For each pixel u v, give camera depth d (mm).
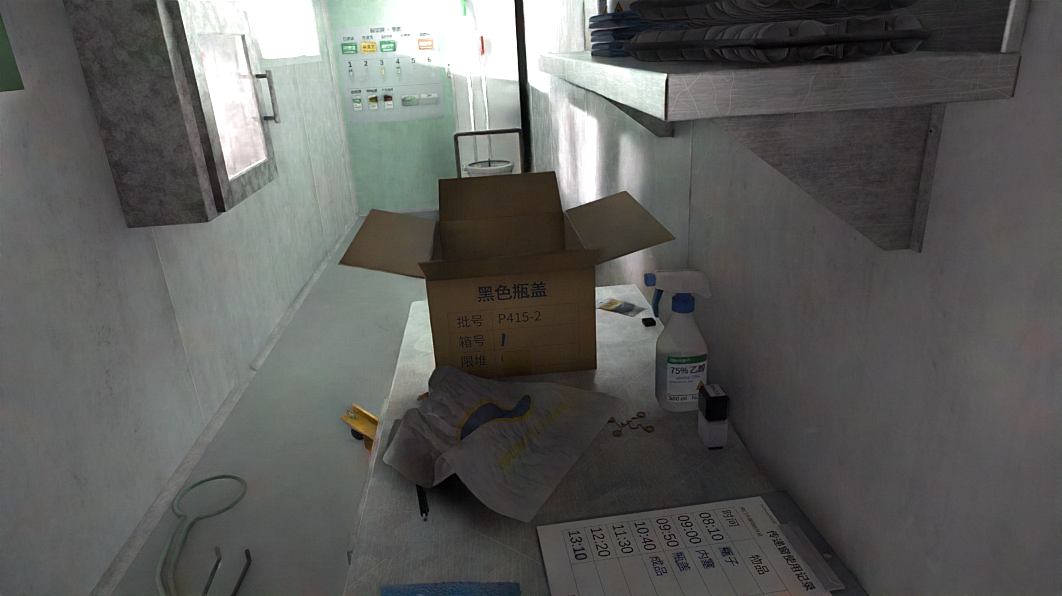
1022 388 464
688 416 1008
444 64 5426
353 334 3382
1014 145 454
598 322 1358
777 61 461
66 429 1736
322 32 5098
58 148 1797
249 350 3063
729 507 804
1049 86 423
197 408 2491
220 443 2494
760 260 895
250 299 3128
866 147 534
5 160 1593
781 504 807
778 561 719
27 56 1702
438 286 1088
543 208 1458
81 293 1846
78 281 1837
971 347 511
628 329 1317
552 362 1154
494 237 1454
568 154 2778
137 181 2058
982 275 493
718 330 1086
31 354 1628
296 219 3993
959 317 521
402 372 1198
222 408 2704
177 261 2428
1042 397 447
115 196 2055
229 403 2760
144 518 2066
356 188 5731
